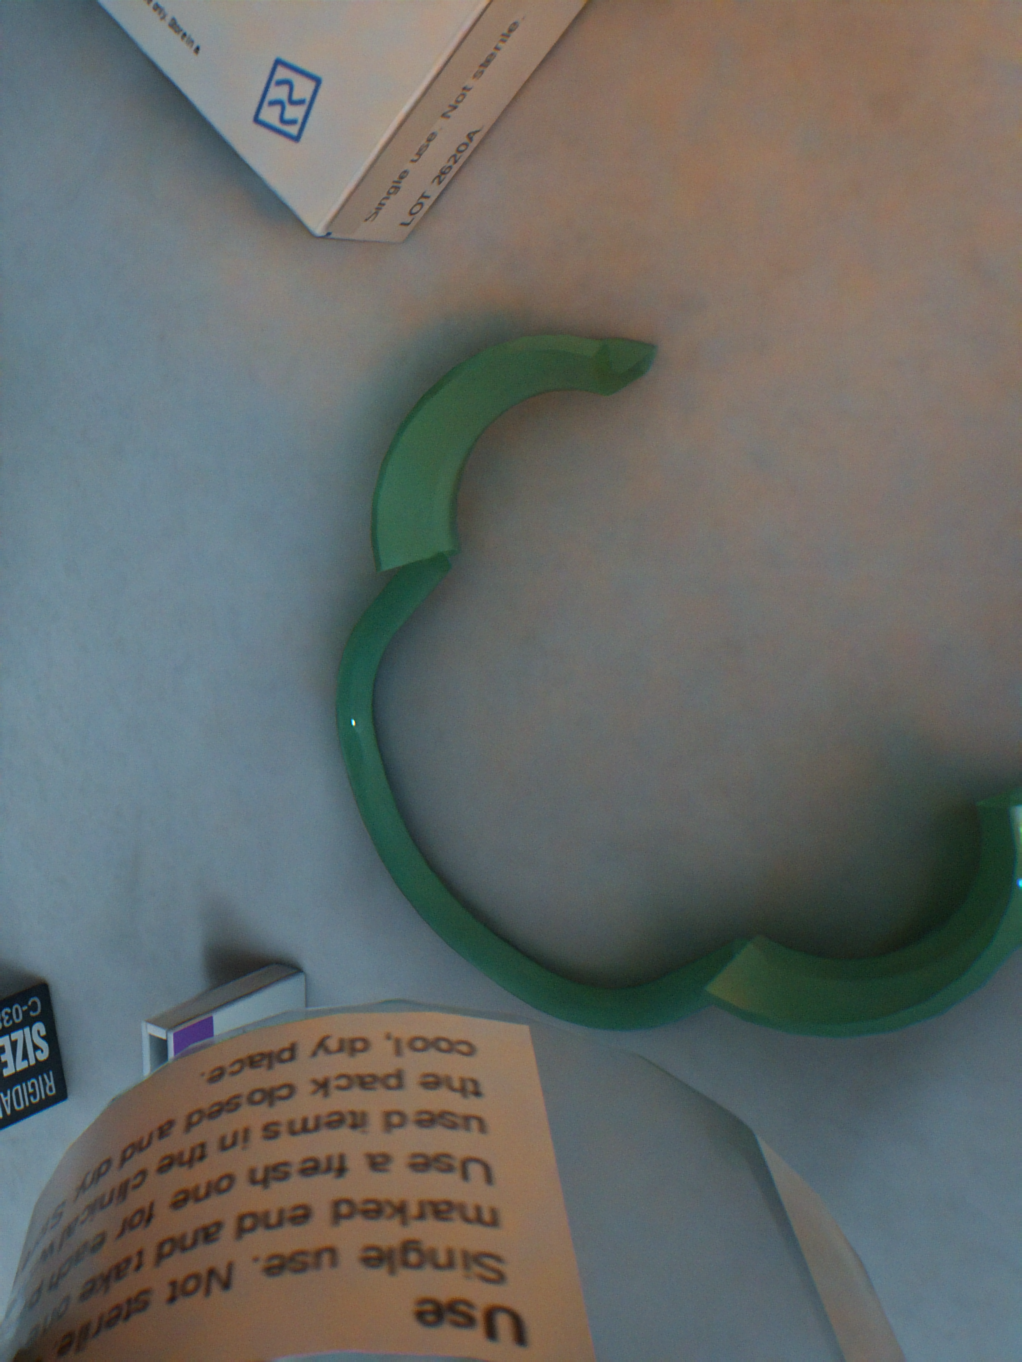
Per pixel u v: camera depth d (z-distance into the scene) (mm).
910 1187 165
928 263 155
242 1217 83
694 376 174
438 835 207
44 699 267
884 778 163
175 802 245
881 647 162
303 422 217
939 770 158
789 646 169
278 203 217
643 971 186
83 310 250
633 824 185
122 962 258
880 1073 166
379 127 180
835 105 160
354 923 219
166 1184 89
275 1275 78
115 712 253
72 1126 272
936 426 156
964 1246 161
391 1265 76
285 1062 95
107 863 258
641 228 177
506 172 190
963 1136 160
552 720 192
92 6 242
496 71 180
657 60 174
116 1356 79
